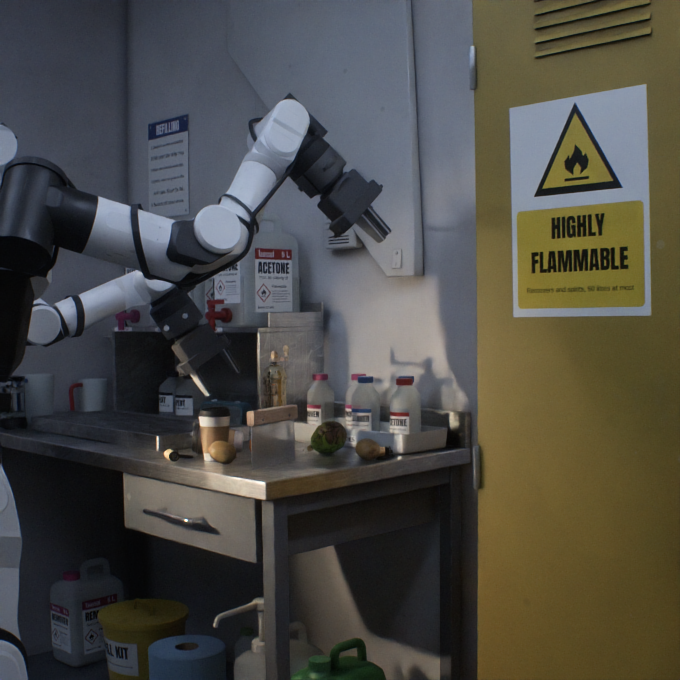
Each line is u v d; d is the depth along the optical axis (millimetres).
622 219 1425
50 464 2995
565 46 1479
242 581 2821
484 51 1589
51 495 2998
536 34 1517
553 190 1507
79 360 3062
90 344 3089
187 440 2248
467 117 2197
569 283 1493
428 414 2282
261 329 2371
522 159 1545
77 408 3059
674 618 1384
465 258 2216
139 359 2888
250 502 1869
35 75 2931
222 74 2810
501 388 1590
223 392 2834
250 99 2725
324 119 2450
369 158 2357
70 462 3044
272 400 2162
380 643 2442
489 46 1582
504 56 1562
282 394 2169
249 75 2649
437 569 2303
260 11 2593
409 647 2373
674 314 1373
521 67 1540
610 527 1456
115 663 2571
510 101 1557
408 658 2377
